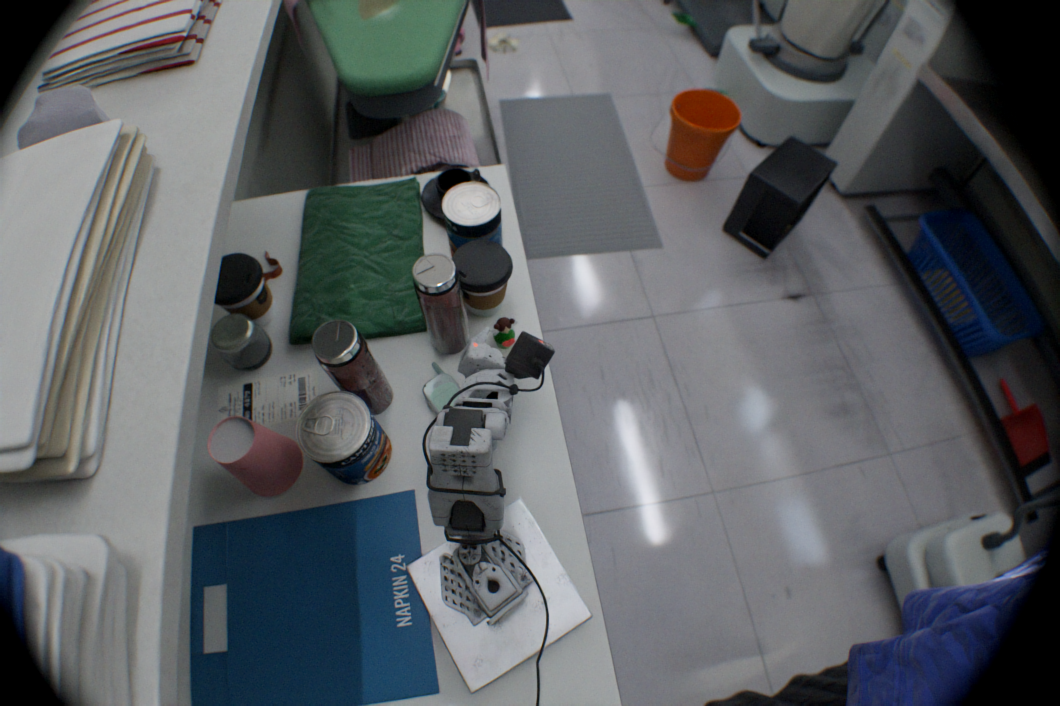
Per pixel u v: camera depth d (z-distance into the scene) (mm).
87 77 401
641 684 1149
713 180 1953
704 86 2263
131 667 194
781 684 1134
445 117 1179
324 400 581
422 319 736
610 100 2192
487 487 426
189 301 287
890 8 1748
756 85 1898
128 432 247
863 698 310
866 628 1185
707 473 1397
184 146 357
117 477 236
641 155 2022
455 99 1411
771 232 1656
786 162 1588
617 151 2020
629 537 1317
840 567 1263
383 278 778
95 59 383
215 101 383
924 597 413
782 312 1653
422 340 746
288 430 679
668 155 1917
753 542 1304
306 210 847
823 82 1855
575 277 1727
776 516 1335
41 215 258
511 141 2055
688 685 1144
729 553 1292
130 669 193
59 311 232
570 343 1602
